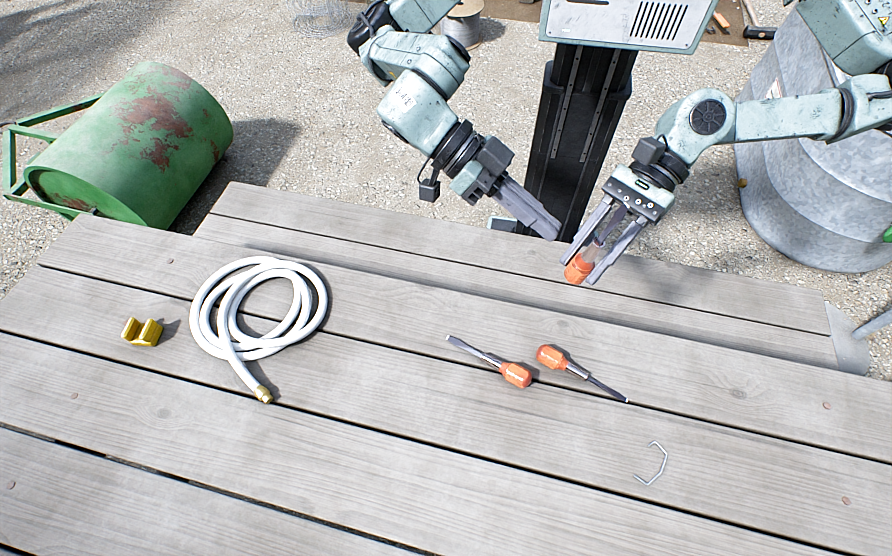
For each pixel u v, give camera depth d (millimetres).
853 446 694
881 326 1504
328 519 654
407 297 855
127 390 765
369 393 754
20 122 1913
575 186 1217
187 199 1880
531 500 662
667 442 702
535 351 790
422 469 688
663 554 622
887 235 1398
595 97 988
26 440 724
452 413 733
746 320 1167
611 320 1164
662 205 548
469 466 689
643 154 497
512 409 735
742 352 781
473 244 1306
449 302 847
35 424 737
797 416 721
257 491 676
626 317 1168
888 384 746
